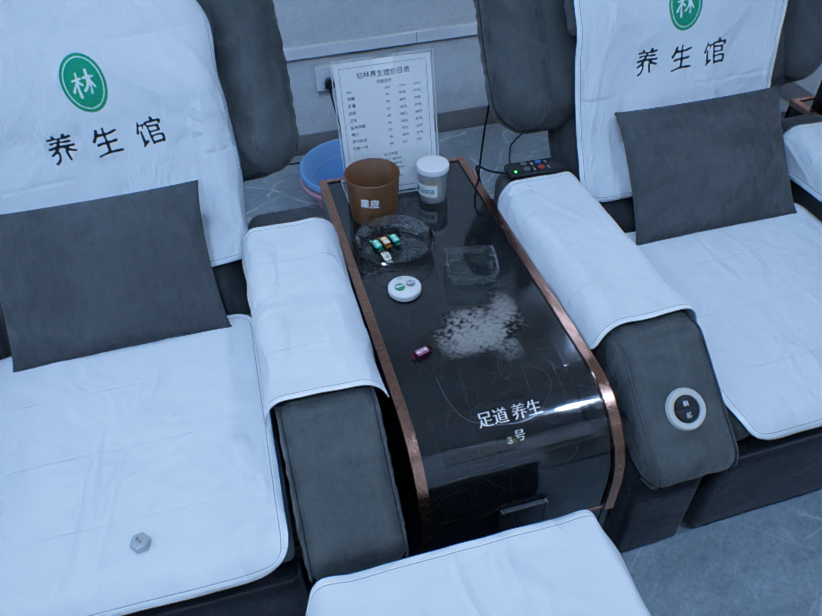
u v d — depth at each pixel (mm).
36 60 1248
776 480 1404
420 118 1547
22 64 1245
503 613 963
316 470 1079
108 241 1302
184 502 1115
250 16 1349
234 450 1187
